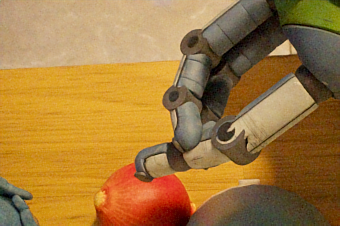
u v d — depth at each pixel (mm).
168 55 1238
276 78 598
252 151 357
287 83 349
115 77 604
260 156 594
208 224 485
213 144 359
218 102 396
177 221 536
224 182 593
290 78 350
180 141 364
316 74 340
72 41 1248
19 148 603
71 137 602
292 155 592
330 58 333
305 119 594
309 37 341
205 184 594
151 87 602
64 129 602
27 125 604
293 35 352
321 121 593
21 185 601
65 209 598
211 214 499
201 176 595
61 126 603
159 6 1245
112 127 601
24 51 1250
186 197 550
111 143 600
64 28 1250
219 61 395
